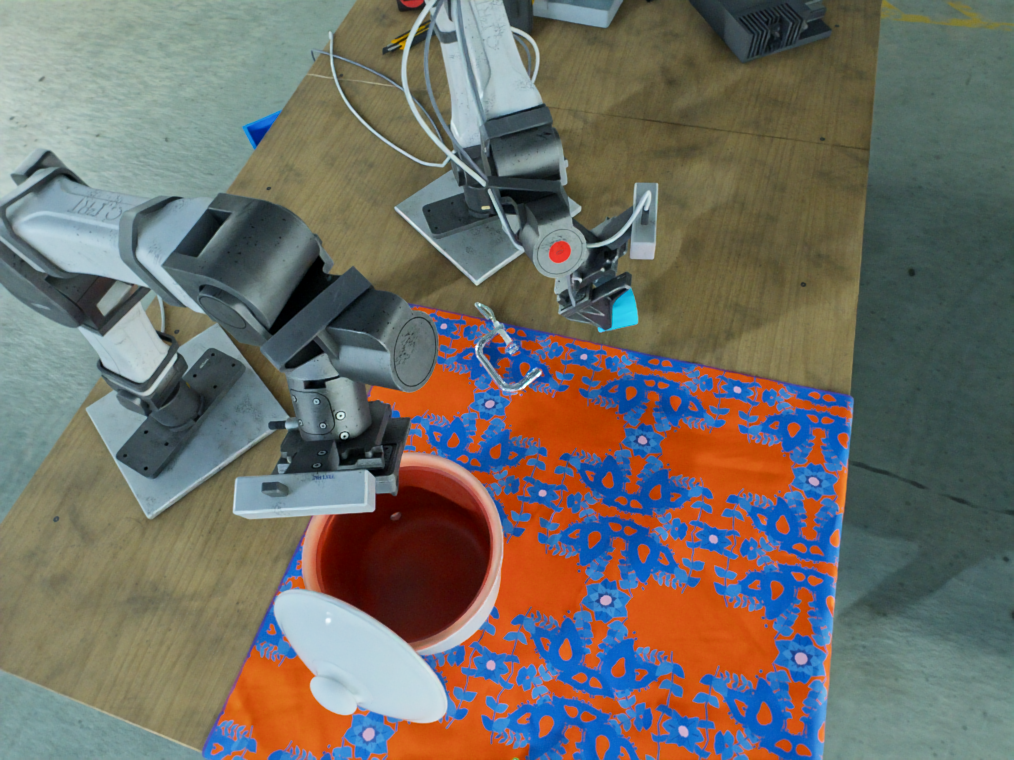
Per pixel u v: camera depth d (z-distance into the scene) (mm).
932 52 2397
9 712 1570
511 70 644
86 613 792
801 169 1034
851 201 993
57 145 2590
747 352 884
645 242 669
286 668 740
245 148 2481
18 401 2009
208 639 764
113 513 853
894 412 1737
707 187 1033
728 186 1030
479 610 608
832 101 1101
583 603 745
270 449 878
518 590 758
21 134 2645
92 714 1551
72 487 877
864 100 1095
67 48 2913
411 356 438
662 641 719
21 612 800
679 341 902
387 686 596
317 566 654
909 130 2220
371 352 423
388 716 707
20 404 2003
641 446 831
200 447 876
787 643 706
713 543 765
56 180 473
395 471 492
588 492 808
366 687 606
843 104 1095
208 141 2520
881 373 1795
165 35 2893
